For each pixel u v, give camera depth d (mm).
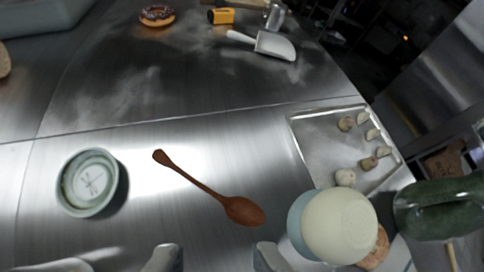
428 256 239
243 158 250
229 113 289
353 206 125
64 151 125
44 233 64
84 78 191
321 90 445
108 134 173
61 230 79
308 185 263
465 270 951
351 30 4358
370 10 3831
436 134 1146
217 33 427
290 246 191
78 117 157
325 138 339
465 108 924
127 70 244
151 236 134
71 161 116
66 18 194
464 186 186
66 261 59
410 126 1357
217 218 182
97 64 218
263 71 398
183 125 239
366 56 3338
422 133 1258
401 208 253
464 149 3013
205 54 356
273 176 251
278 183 246
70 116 150
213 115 273
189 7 466
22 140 89
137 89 235
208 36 403
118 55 251
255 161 255
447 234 180
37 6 127
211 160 227
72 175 113
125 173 159
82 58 205
